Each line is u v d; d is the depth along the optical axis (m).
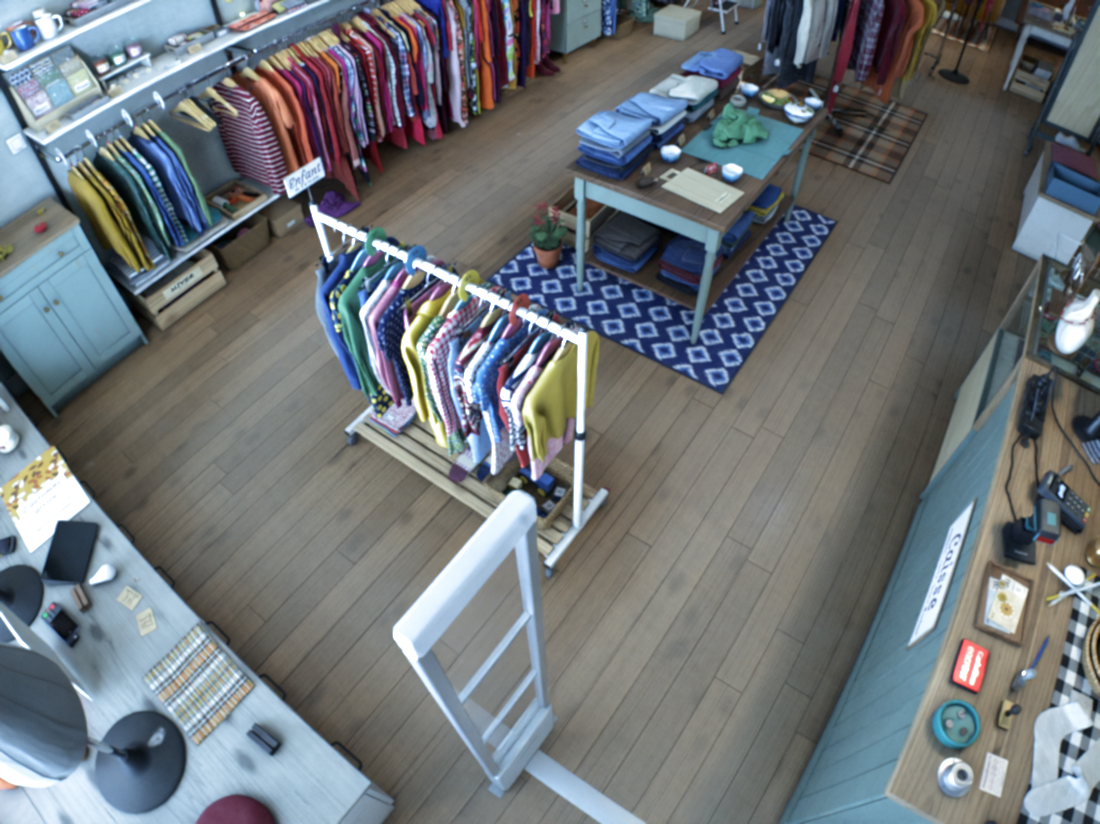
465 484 2.618
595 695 2.199
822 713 2.123
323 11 3.658
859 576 2.443
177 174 2.936
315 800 1.633
